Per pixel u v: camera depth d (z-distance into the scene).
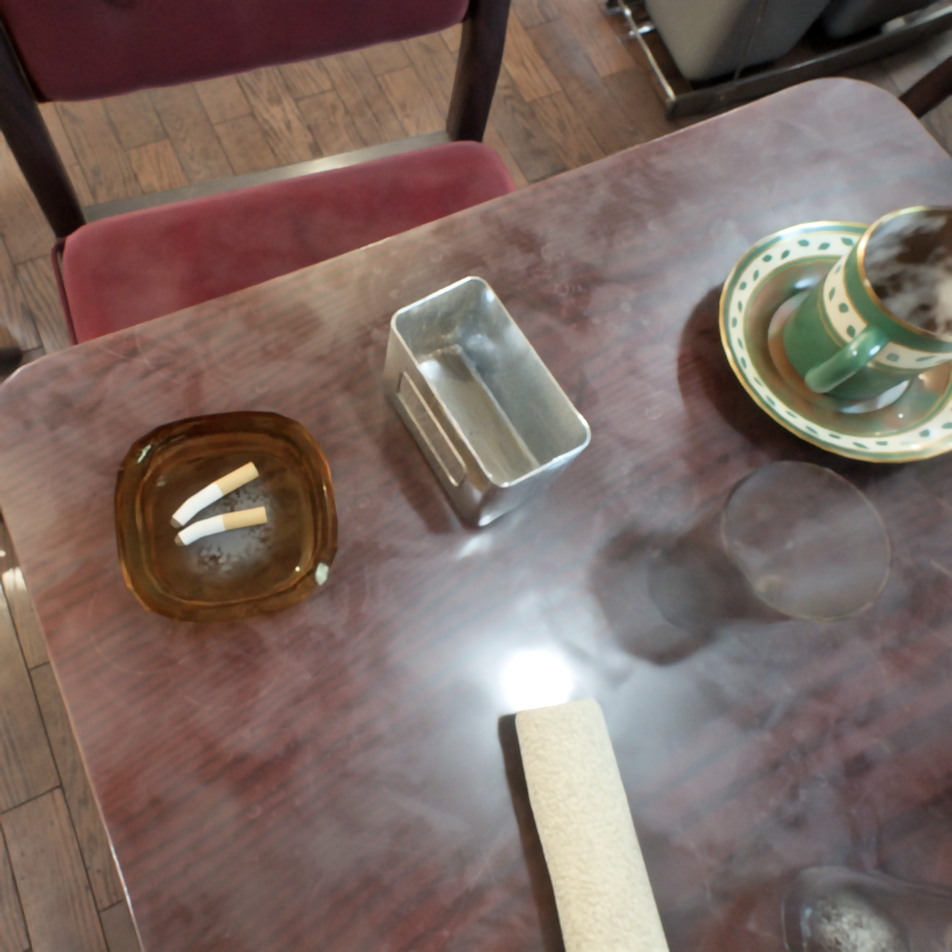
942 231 0.365
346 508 0.369
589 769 0.304
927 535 0.383
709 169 0.452
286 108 1.268
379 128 1.267
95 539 0.357
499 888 0.318
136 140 1.228
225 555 0.345
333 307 0.407
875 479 0.391
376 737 0.335
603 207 0.439
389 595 0.356
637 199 0.442
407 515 0.370
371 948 0.308
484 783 0.331
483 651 0.350
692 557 0.372
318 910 0.312
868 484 0.390
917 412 0.392
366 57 1.315
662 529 0.375
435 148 0.758
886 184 0.454
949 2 1.404
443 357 0.396
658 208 0.441
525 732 0.318
